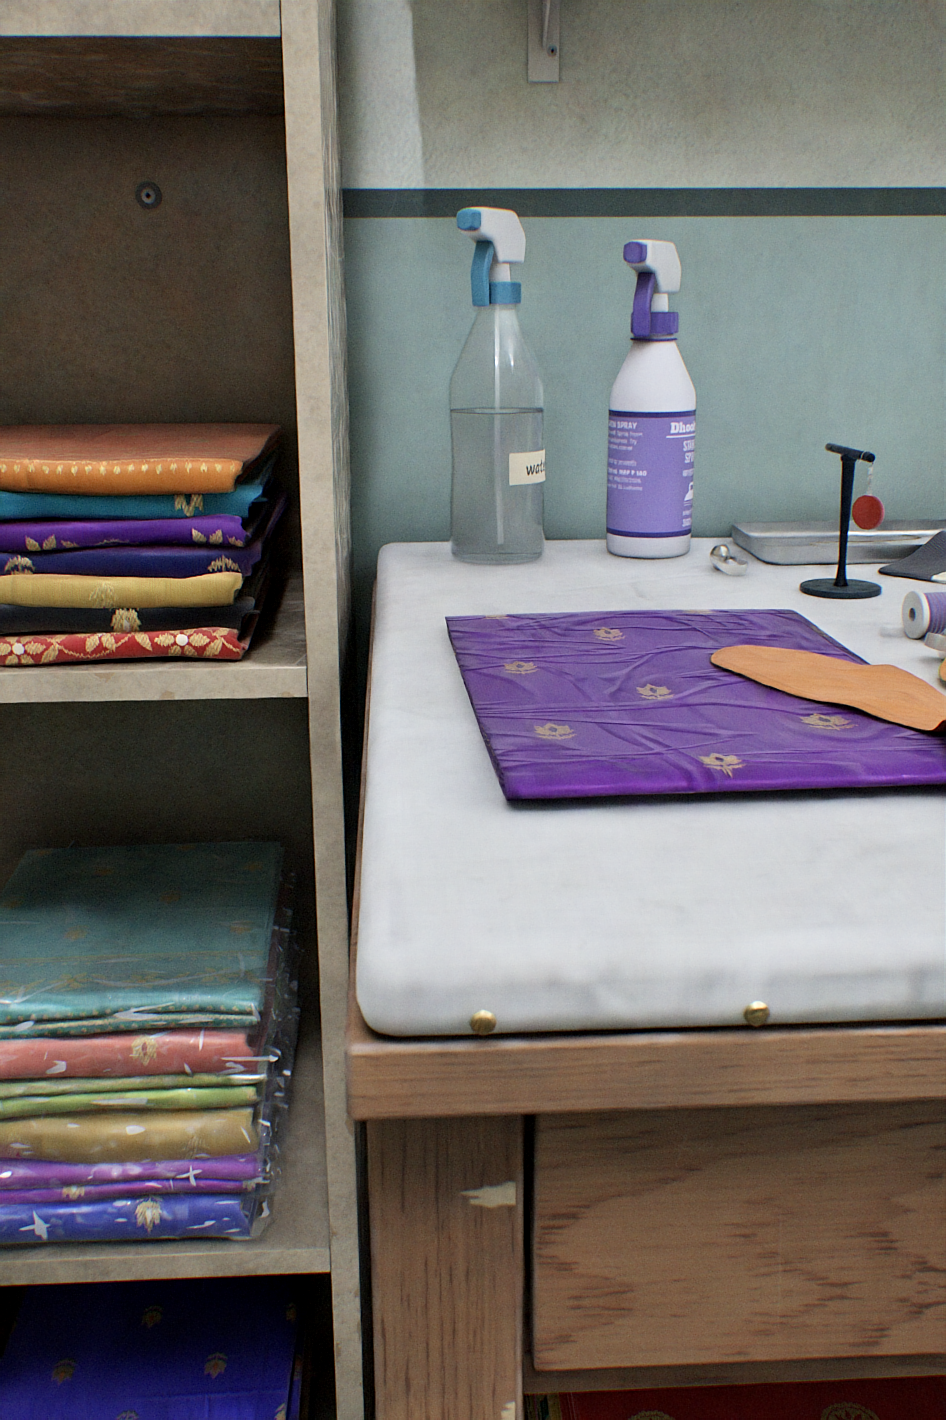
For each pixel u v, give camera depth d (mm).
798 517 1102
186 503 772
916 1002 406
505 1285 463
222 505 778
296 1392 1029
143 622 788
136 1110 890
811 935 405
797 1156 453
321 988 840
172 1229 888
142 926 961
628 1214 456
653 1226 458
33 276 1017
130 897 1010
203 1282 1122
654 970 399
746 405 1076
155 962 906
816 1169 455
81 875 1049
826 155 1030
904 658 714
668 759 522
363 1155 1023
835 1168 455
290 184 716
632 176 1027
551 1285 462
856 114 1023
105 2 689
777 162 1029
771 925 409
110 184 1003
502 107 1009
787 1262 464
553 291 1045
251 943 933
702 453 1084
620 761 520
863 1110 450
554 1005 399
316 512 762
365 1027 414
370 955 399
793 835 478
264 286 1028
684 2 996
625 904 424
